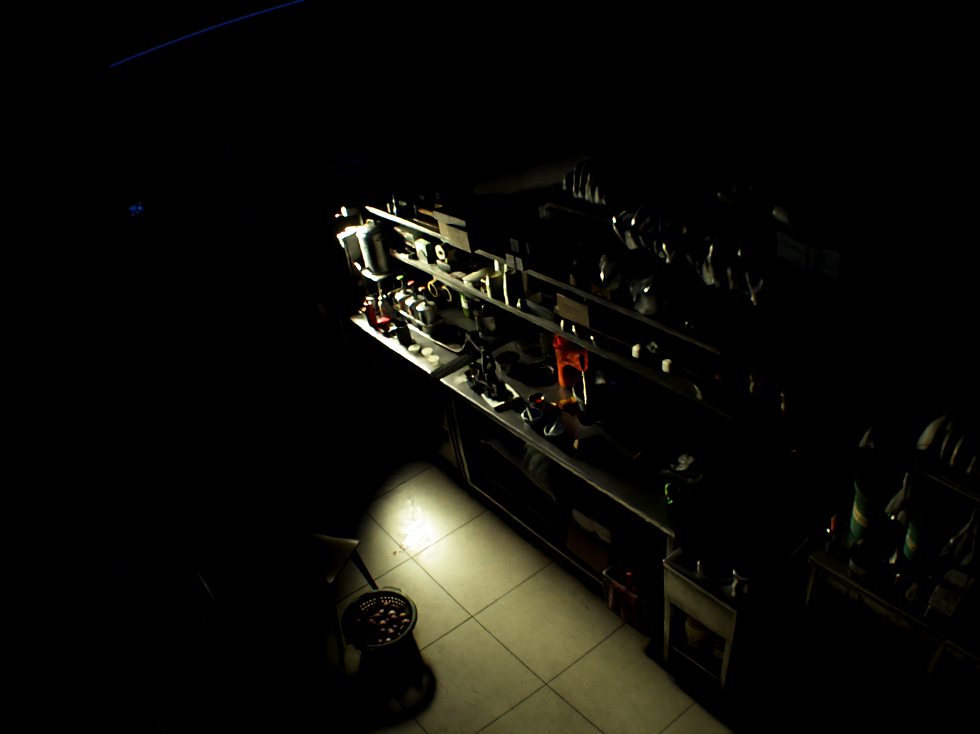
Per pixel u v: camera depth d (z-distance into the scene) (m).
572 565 3.885
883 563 2.395
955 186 1.904
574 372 3.718
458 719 3.147
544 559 3.956
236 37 6.411
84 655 1.775
